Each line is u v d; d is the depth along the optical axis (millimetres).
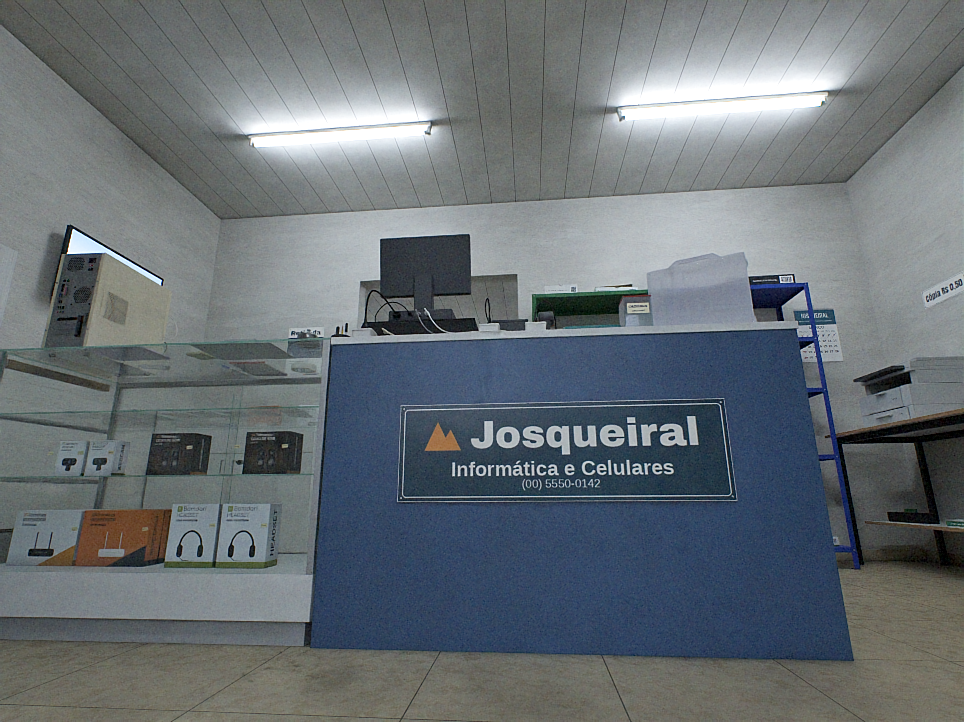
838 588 1335
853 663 1271
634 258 3863
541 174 3735
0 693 1108
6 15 2480
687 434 1465
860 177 3687
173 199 3740
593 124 3233
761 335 1524
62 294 1894
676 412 1484
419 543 1468
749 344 1521
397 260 1922
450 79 2877
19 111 2608
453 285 1893
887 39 2639
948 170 2925
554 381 1550
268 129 3261
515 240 3999
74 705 1042
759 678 1172
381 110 3106
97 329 1882
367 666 1270
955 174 2878
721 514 1409
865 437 2932
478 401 1558
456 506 1484
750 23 2545
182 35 2593
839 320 3592
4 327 2502
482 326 1627
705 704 1029
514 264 3948
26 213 2630
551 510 1455
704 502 1421
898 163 3311
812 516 1385
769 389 1482
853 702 1035
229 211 4196
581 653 1355
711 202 3919
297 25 2542
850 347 3537
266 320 4034
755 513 1401
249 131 3278
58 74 2828
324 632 1431
